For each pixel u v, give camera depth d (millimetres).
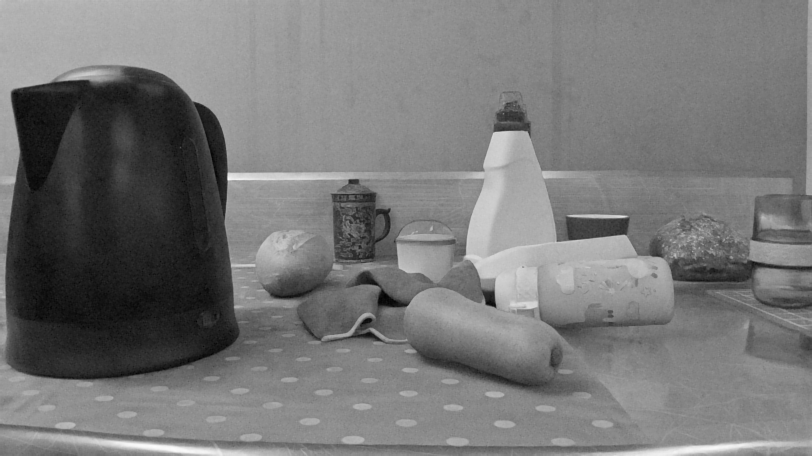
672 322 575
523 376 387
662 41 1076
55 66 1135
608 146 1094
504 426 337
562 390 393
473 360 414
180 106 478
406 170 1115
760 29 1064
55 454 330
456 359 429
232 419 348
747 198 1060
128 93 442
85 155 421
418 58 1100
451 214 1089
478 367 417
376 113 1111
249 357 471
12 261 429
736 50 1070
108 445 330
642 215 1072
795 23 1060
